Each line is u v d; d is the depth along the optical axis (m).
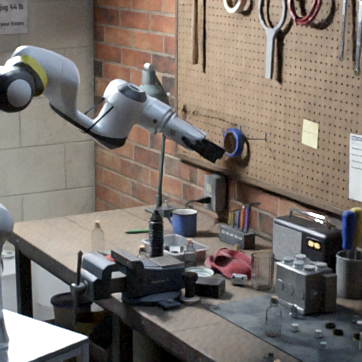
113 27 4.369
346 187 3.112
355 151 3.053
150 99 2.948
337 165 3.139
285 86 3.323
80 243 3.498
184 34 3.826
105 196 4.607
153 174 4.202
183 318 2.812
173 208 3.841
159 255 3.197
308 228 3.117
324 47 3.129
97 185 4.666
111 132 2.863
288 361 2.522
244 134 3.562
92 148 4.649
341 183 3.131
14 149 4.466
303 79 3.238
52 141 4.547
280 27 3.274
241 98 3.549
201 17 3.712
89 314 3.626
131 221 3.775
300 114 3.271
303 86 3.242
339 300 2.954
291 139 3.327
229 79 3.600
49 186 4.582
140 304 2.904
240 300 2.943
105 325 3.485
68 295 3.755
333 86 3.113
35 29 4.405
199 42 3.742
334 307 2.845
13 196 4.506
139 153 4.287
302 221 3.183
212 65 3.684
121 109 2.848
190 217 3.565
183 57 3.850
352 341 2.636
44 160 4.546
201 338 2.670
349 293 2.959
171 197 4.095
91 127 2.834
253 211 3.608
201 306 2.905
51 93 2.708
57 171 4.587
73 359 3.532
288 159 3.353
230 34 3.563
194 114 3.826
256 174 3.520
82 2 4.486
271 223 3.521
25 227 3.685
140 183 4.308
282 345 2.613
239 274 3.081
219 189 3.721
